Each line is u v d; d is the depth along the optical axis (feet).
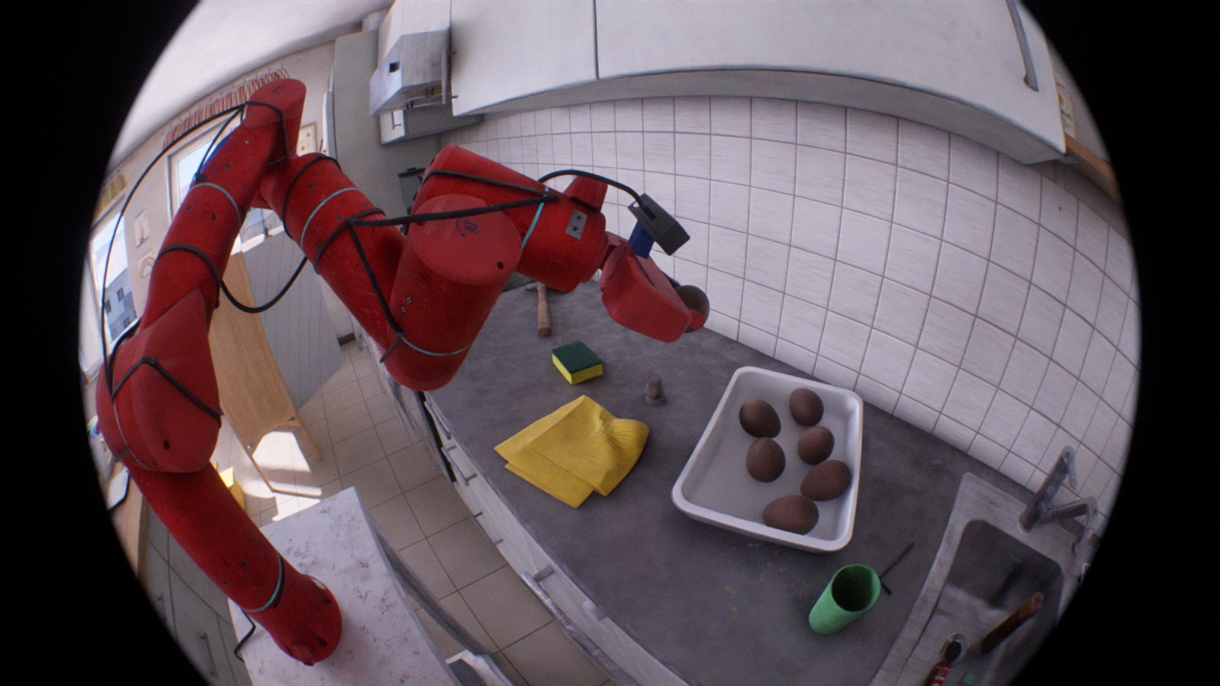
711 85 1.744
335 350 6.485
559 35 1.677
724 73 1.284
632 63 1.443
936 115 0.980
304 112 6.422
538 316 3.372
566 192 1.438
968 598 1.217
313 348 5.860
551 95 2.243
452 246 0.965
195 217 0.617
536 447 2.077
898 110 1.248
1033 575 0.755
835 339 2.356
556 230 1.284
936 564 1.150
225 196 0.750
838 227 2.087
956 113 0.764
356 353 9.014
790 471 1.877
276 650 0.760
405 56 2.423
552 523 1.705
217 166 0.711
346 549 1.433
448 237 0.972
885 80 0.769
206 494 0.624
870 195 1.844
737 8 0.990
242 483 4.799
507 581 4.185
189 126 3.625
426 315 1.064
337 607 1.123
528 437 2.184
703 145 2.606
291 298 5.237
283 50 4.687
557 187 4.109
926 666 0.968
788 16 0.877
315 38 5.133
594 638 2.281
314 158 1.196
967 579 1.276
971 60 0.471
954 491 1.494
